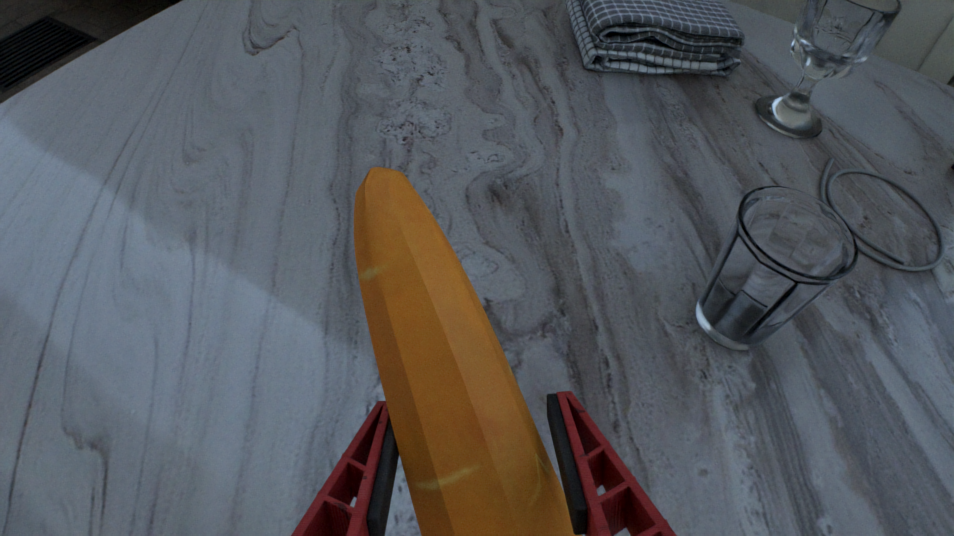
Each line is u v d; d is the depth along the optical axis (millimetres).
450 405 88
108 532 278
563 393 108
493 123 520
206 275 391
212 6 643
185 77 545
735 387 359
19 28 1974
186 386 336
